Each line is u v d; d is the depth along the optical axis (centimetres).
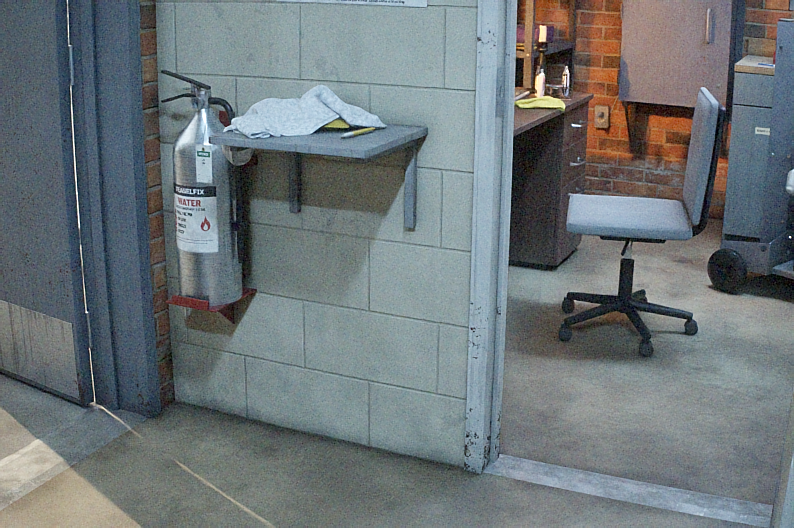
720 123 333.5
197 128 265.8
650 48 506.6
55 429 293.6
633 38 508.9
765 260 409.2
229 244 274.0
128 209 285.4
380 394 282.3
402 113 257.5
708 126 333.3
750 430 297.3
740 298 414.9
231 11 270.7
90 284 299.4
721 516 249.9
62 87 280.1
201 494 260.8
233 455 282.2
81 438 287.6
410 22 250.1
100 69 277.1
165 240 300.5
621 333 376.1
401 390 279.0
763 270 410.7
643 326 358.0
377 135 243.1
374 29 254.6
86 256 297.2
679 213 361.6
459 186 256.1
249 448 286.5
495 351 269.4
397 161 261.6
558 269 451.4
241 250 275.0
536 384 331.5
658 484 267.2
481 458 272.6
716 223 532.4
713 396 321.5
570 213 364.0
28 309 311.6
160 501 256.6
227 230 272.5
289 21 264.1
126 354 300.4
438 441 278.3
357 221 271.1
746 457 280.7
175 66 283.0
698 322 387.4
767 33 504.0
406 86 255.1
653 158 547.9
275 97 271.8
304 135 242.5
